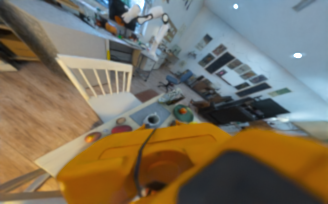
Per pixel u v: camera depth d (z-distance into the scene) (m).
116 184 0.051
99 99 0.619
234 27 2.166
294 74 2.175
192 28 2.638
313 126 1.019
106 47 0.775
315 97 2.303
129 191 0.055
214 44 2.626
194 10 2.158
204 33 2.575
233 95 3.349
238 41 2.334
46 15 0.462
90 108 0.873
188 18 2.278
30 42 0.589
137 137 0.099
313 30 1.149
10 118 0.556
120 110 0.650
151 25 1.741
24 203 0.201
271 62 2.285
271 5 1.225
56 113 0.700
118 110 0.641
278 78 2.417
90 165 0.054
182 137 0.089
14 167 0.452
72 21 0.584
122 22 0.998
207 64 3.072
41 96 0.724
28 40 0.578
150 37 2.007
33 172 0.328
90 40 0.633
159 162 0.060
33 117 0.615
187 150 0.068
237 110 1.469
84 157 0.068
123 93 0.796
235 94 3.287
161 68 3.501
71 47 0.582
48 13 0.487
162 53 2.197
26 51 0.789
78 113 0.785
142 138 0.096
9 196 0.208
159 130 0.113
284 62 2.044
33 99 0.683
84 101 0.889
